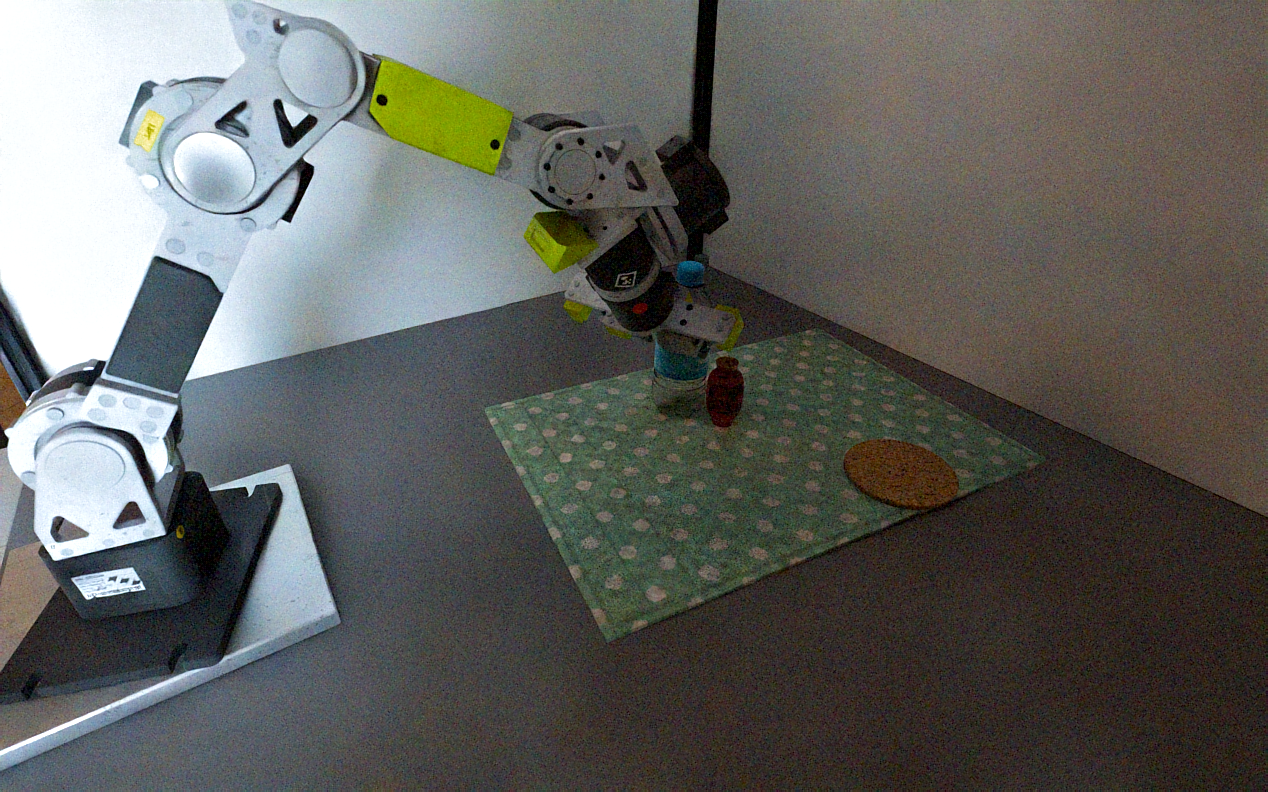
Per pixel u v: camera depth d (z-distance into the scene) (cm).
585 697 40.4
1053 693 40.6
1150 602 46.7
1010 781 35.9
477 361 79.2
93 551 40.1
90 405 36.2
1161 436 59.3
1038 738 38.1
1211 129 50.3
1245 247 50.6
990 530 53.2
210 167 32.7
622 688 41.0
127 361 36.4
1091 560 50.3
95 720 38.3
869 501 55.8
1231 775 36.2
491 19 76.3
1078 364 63.6
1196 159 51.6
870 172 77.1
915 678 41.5
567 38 82.2
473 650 43.4
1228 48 48.2
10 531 53.7
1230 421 54.7
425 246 84.0
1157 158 53.7
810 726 38.7
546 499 56.2
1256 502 54.8
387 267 82.5
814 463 60.5
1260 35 46.6
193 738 38.3
